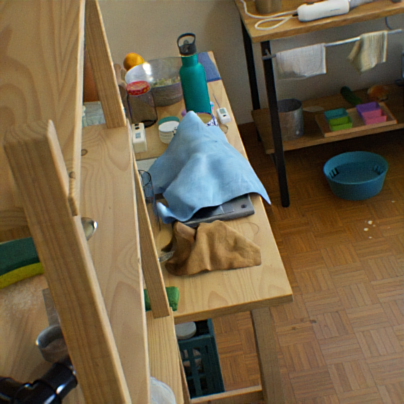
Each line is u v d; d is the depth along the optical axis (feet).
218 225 6.105
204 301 5.762
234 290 5.811
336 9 9.806
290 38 12.343
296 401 8.225
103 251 3.644
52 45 2.866
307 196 11.319
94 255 3.629
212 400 7.526
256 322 6.430
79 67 2.679
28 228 2.114
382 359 8.523
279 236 10.628
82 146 4.542
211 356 8.052
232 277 5.940
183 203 6.544
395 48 12.600
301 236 10.551
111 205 3.964
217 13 12.037
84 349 2.200
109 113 4.626
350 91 12.209
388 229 10.385
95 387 2.269
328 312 9.251
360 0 9.843
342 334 8.920
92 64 4.474
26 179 1.931
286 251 10.332
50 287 2.091
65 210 1.983
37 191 1.950
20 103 2.485
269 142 11.613
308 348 8.821
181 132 7.021
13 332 3.270
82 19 3.133
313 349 8.796
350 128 11.453
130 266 3.516
